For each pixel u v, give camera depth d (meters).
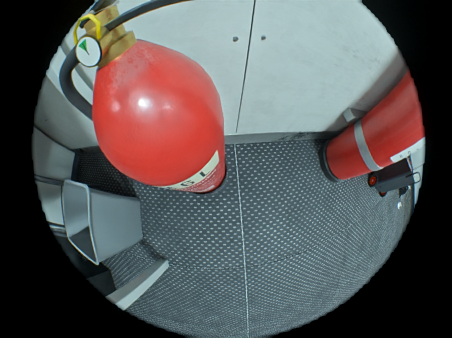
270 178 0.519
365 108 0.315
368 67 0.145
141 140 0.072
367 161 0.269
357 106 0.313
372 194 0.449
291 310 0.186
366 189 0.470
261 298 0.271
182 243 0.401
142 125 0.069
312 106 0.341
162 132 0.078
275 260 0.372
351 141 0.343
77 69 0.099
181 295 0.268
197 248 0.396
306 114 0.385
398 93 0.096
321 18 0.094
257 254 0.389
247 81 0.257
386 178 0.333
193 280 0.323
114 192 0.458
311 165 0.542
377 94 0.220
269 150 0.569
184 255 0.378
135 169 0.084
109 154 0.073
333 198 0.472
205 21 0.126
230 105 0.334
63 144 0.350
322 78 0.229
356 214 0.416
